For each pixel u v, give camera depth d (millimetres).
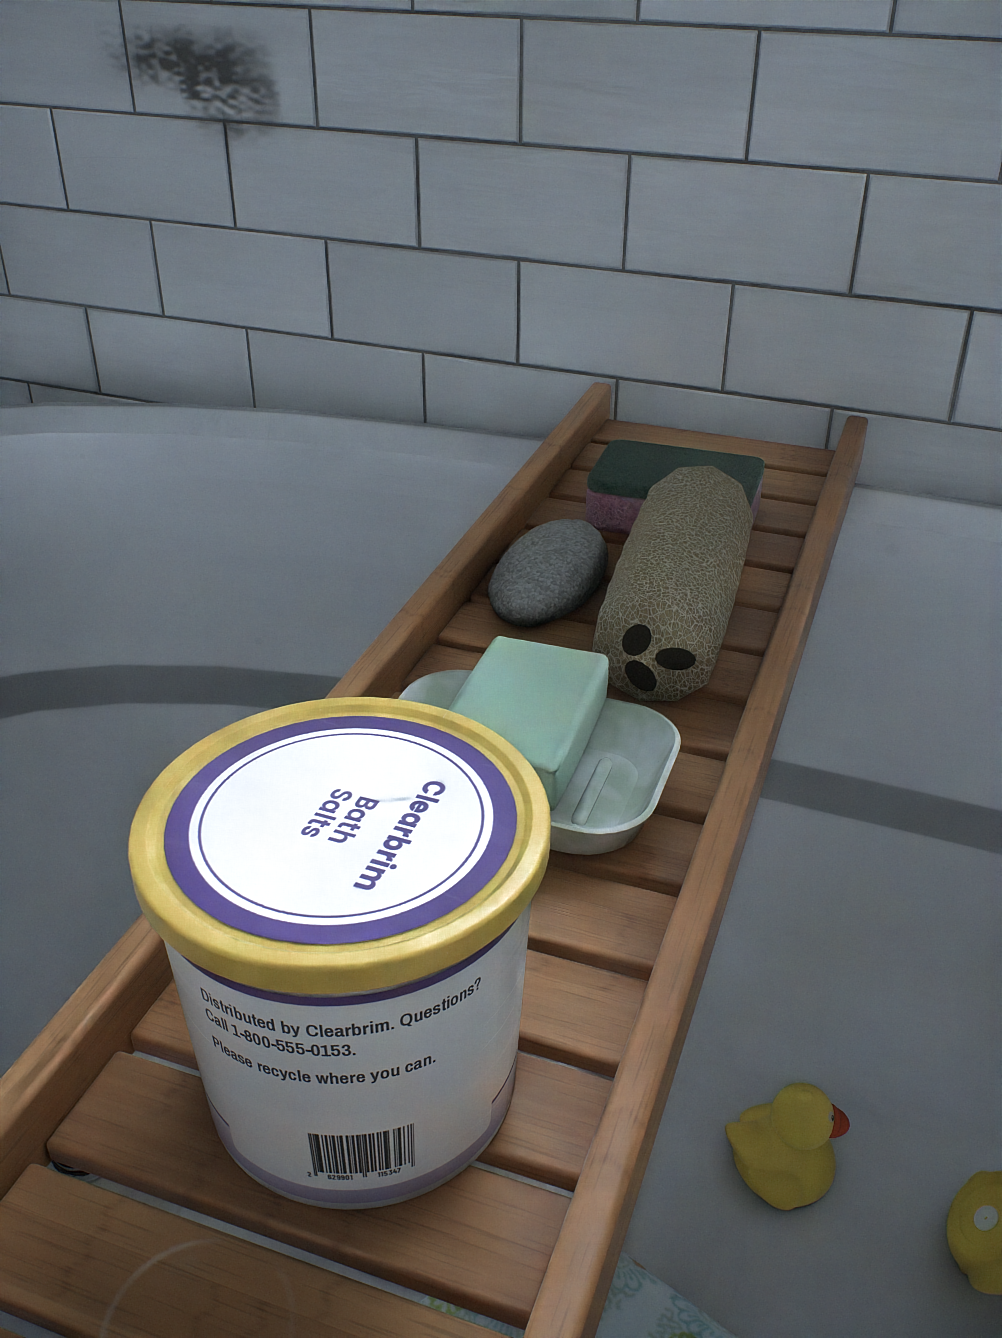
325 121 884
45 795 1035
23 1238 362
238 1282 351
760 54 763
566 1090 406
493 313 912
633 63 792
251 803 356
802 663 864
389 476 902
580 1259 335
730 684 603
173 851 339
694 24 771
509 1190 376
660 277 855
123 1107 400
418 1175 366
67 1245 360
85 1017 404
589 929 466
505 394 941
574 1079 410
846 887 927
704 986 990
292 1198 370
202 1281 351
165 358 1037
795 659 599
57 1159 391
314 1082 333
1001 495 846
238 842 342
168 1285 350
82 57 927
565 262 874
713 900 450
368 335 958
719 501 641
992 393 814
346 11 841
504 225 876
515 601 634
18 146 985
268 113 897
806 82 762
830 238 802
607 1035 425
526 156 846
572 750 489
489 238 884
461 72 833
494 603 644
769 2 747
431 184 880
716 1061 966
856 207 787
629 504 722
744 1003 981
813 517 709
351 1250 360
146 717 1028
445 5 815
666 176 819
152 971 433
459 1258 357
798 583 644
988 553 786
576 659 533
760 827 934
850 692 861
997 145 742
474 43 821
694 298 853
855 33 742
